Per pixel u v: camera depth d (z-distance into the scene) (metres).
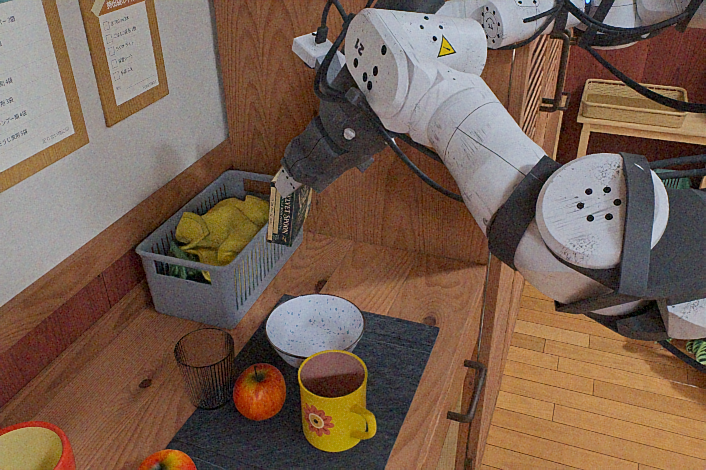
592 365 2.144
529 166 0.465
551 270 0.426
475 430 1.440
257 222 1.154
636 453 1.838
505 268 1.324
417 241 1.231
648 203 0.385
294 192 0.798
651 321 0.448
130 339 1.031
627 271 0.379
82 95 0.903
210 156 1.215
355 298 1.117
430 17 0.580
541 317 2.359
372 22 0.548
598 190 0.405
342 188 1.231
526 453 1.841
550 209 0.412
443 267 1.195
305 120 1.186
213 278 0.991
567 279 0.430
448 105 0.516
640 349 2.208
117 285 1.035
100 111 0.942
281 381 0.870
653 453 1.837
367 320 1.058
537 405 1.996
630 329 0.454
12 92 0.783
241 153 1.273
